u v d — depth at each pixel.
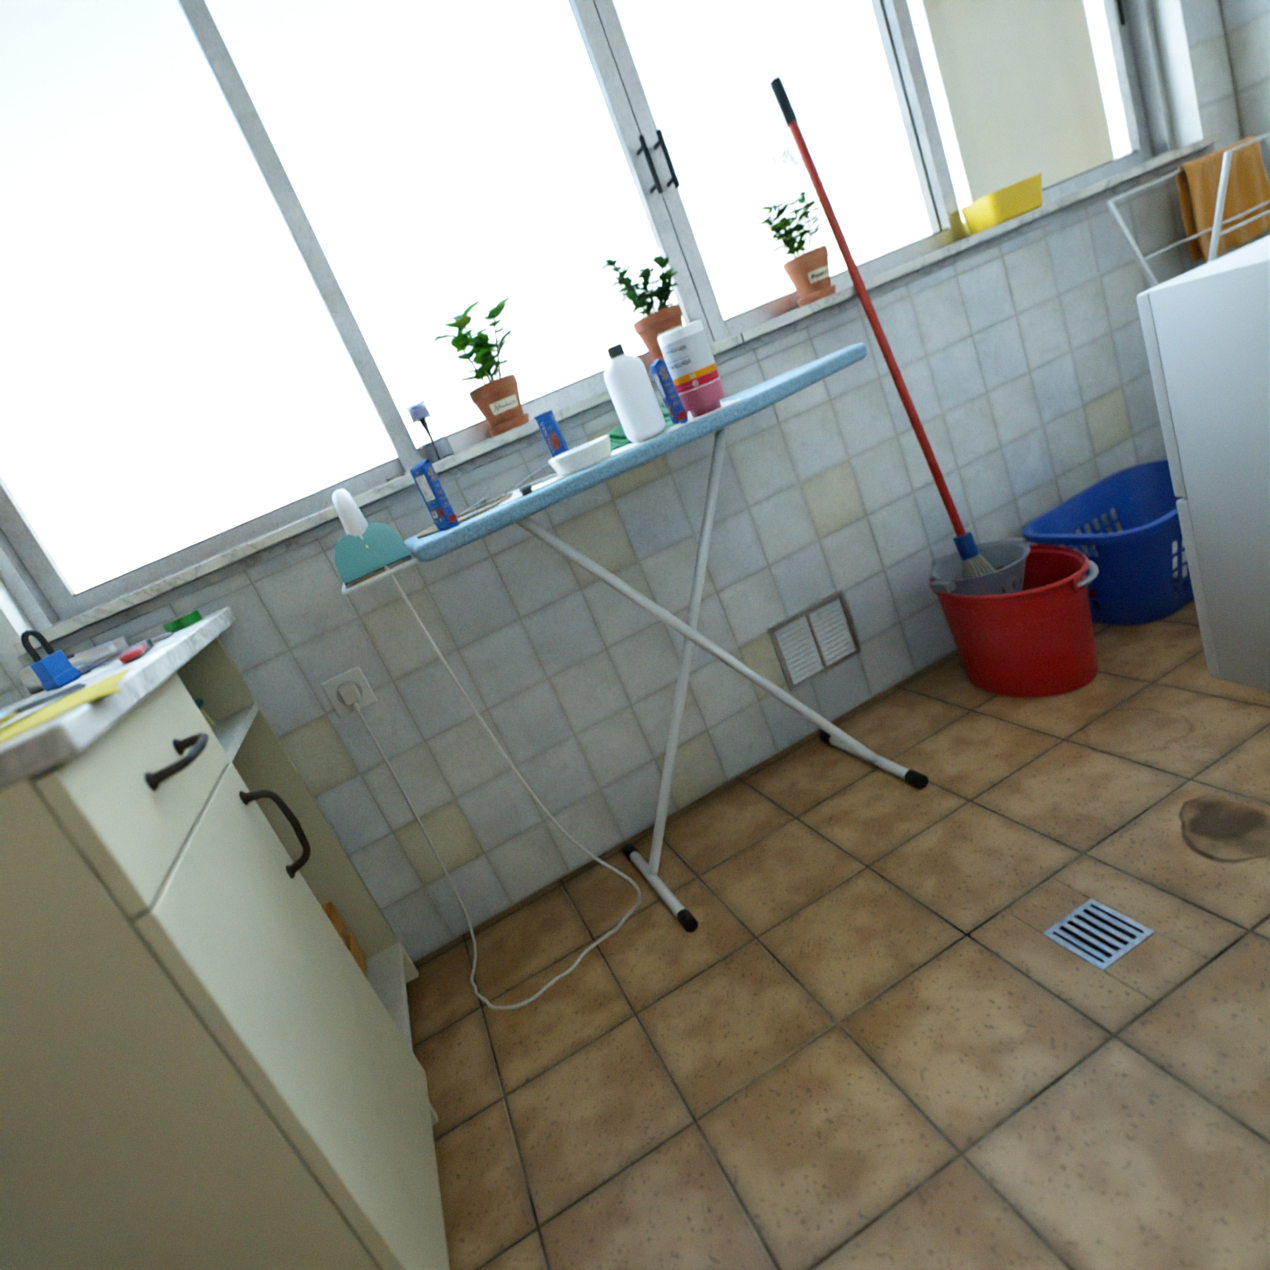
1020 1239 0.796
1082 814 1.320
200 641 1.133
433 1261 0.884
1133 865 1.178
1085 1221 0.788
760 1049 1.141
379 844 1.656
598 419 1.663
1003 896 1.225
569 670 1.732
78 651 1.418
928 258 1.803
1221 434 1.287
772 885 1.477
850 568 1.926
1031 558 1.814
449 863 1.713
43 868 0.633
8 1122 0.655
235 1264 0.739
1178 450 1.375
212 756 1.017
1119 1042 0.941
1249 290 1.148
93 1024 0.664
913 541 1.975
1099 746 1.467
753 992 1.249
